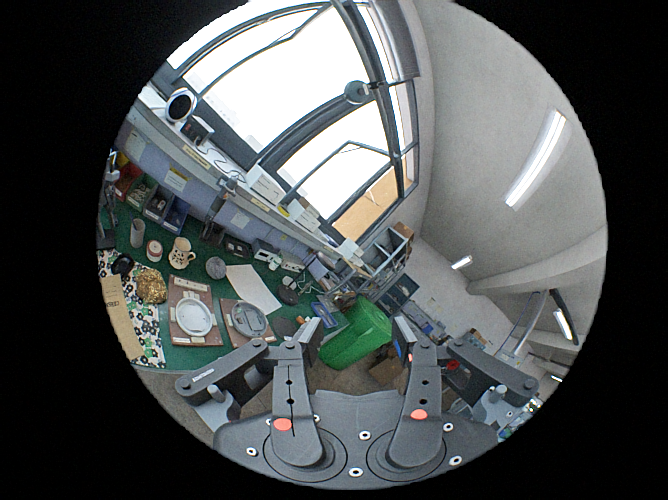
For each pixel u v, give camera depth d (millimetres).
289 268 1017
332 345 1306
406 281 4641
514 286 1439
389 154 603
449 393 1773
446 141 1448
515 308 2005
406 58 477
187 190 360
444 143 1504
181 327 134
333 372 1184
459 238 2954
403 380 1738
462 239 2866
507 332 2341
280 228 657
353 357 1236
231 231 673
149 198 149
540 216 736
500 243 1764
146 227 140
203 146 273
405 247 2354
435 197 2682
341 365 1240
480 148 1085
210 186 318
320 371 1088
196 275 309
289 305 682
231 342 258
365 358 1855
